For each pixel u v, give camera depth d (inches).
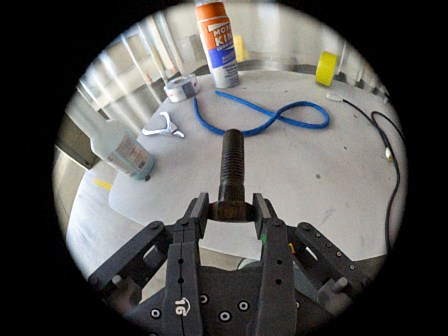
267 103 10.61
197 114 10.79
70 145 44.08
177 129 10.68
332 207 5.84
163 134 10.88
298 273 16.74
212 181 7.86
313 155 7.49
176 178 8.44
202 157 8.86
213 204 3.88
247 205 3.75
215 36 7.86
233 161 4.47
